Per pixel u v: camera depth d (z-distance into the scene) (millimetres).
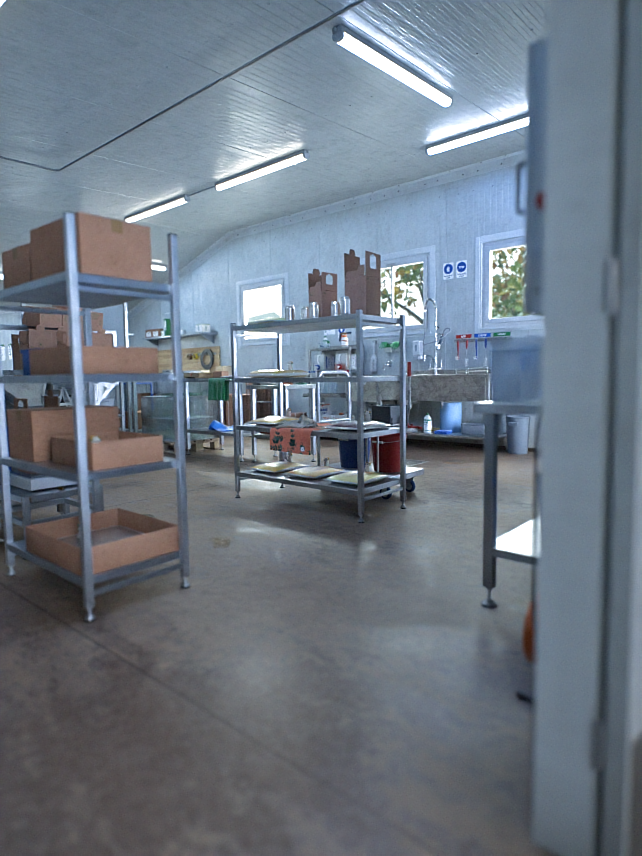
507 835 1113
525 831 1122
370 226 7716
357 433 3437
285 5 3437
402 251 7402
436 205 7037
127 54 3898
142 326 11634
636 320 908
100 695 1627
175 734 1444
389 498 4149
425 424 6820
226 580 2530
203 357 10257
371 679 1690
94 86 4323
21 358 4554
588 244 948
